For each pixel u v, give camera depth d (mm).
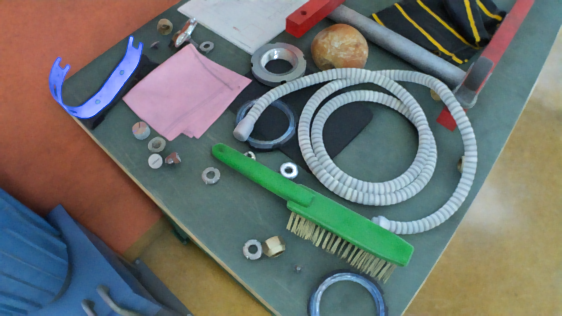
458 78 590
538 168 1425
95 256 730
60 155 737
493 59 567
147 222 1192
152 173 542
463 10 685
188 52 630
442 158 546
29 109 615
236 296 1203
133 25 696
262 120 582
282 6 729
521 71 640
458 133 569
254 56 624
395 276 458
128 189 1003
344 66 606
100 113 580
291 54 625
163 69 620
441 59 607
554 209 1326
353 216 438
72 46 615
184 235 1273
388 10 706
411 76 562
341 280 458
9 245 487
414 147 557
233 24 702
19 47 535
